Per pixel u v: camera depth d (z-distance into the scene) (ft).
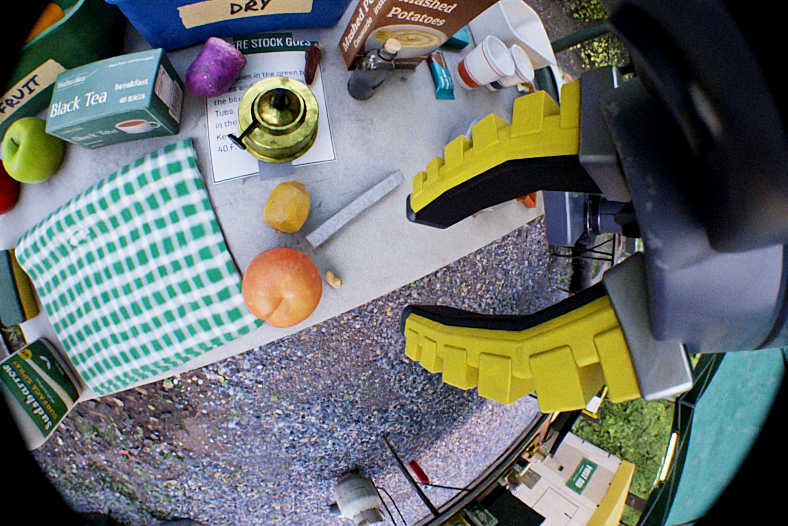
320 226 0.804
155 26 0.296
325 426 3.461
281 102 0.544
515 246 5.717
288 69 0.705
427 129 1.054
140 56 0.277
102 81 0.227
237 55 0.497
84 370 0.328
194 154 0.589
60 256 0.297
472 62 0.961
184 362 0.601
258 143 0.599
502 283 5.477
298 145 0.681
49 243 0.251
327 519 3.659
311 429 3.351
